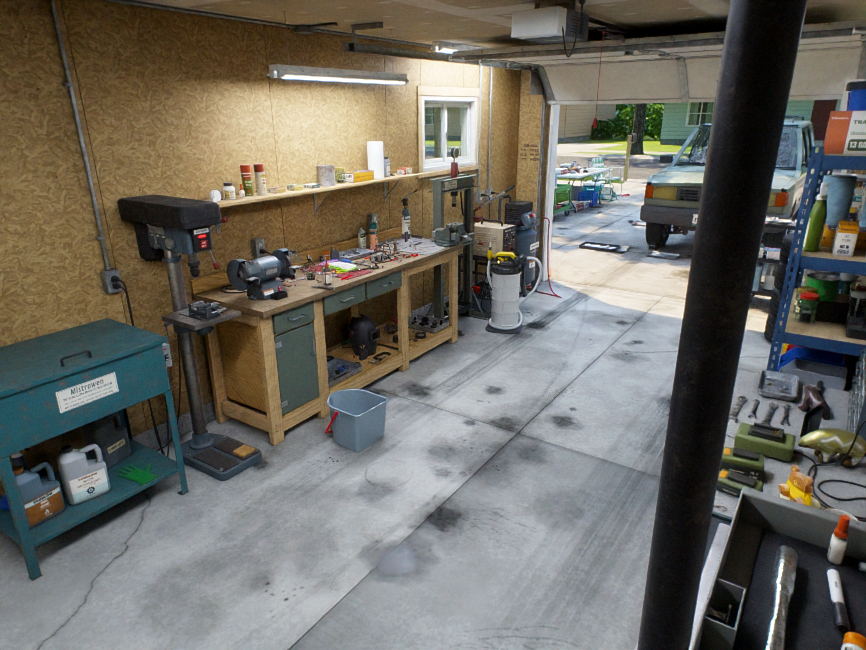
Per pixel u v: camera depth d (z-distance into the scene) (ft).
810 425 6.694
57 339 9.816
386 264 14.569
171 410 10.264
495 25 13.348
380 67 15.745
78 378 8.861
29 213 9.621
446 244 16.251
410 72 16.801
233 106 12.311
